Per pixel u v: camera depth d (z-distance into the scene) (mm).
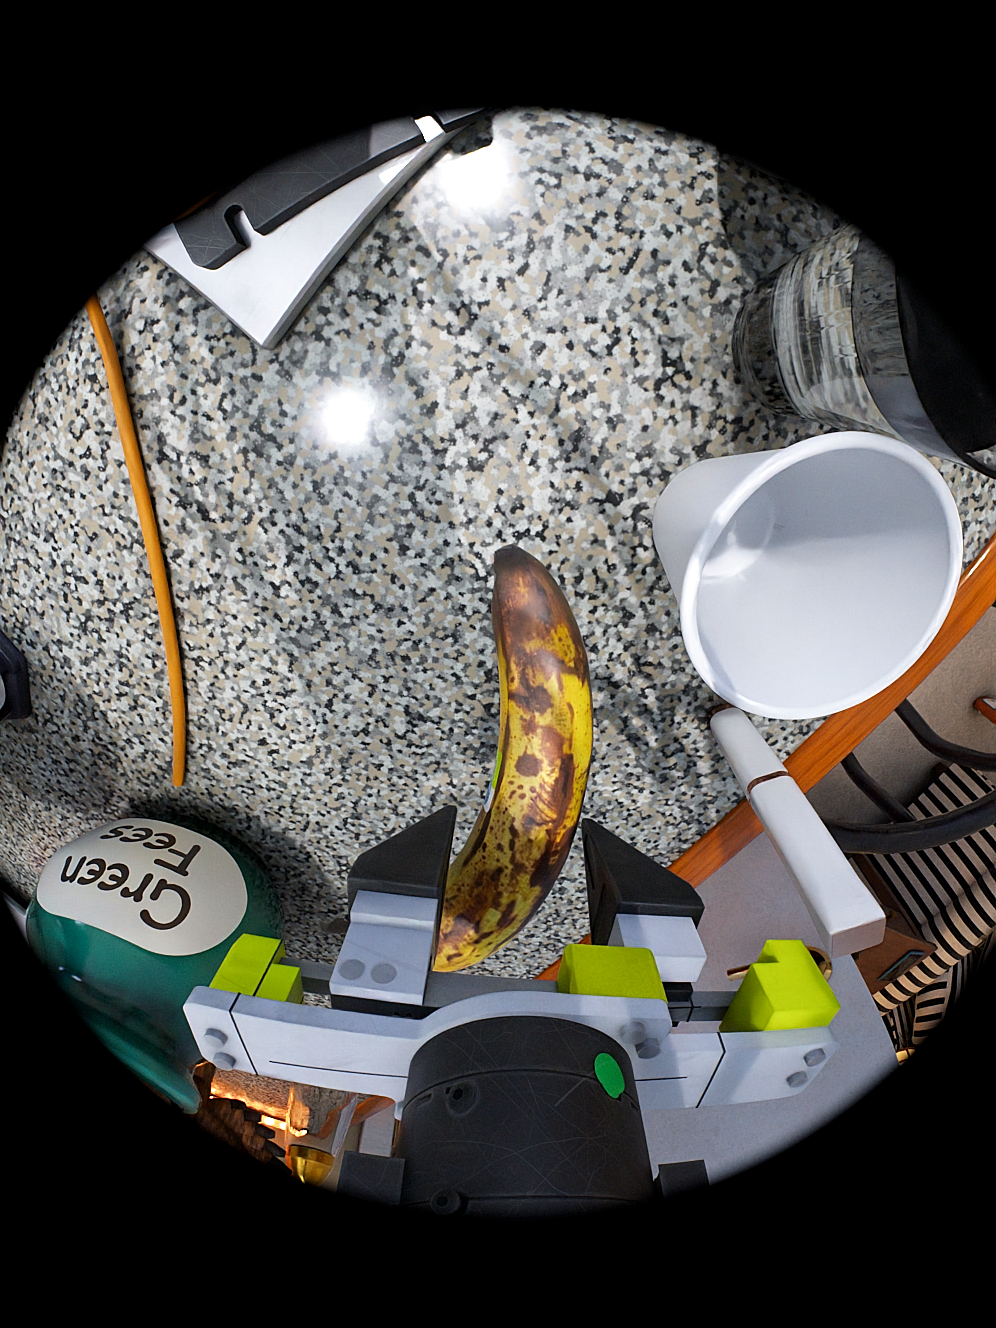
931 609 140
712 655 164
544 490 218
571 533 227
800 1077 107
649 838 321
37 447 204
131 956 217
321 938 383
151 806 316
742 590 218
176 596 243
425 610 246
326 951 392
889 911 1256
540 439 208
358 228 164
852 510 165
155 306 178
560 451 210
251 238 160
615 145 152
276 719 279
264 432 206
